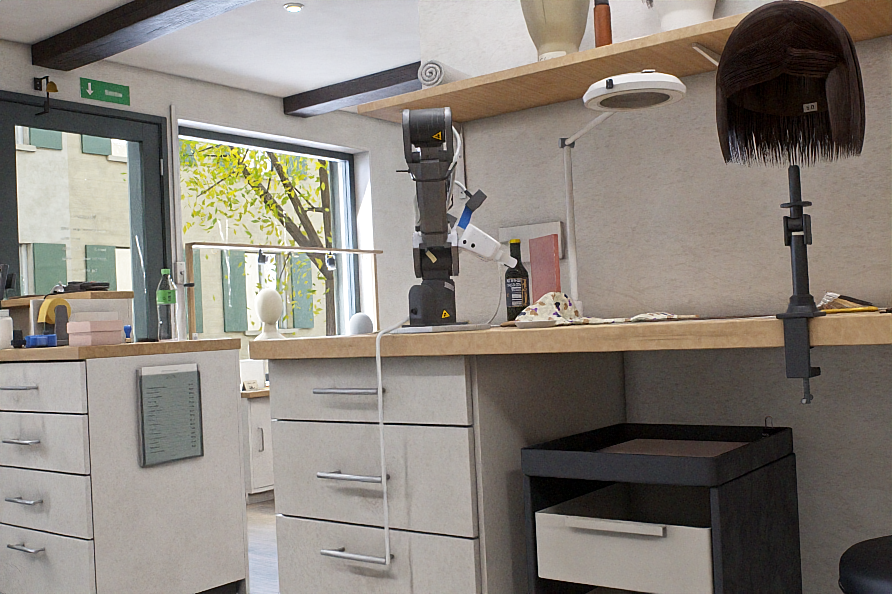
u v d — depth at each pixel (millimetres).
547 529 1635
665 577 1502
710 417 2031
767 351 1955
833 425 1875
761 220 1959
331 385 1886
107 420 2827
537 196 2291
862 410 1841
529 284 2307
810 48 1210
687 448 1724
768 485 1625
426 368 1738
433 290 1765
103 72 4976
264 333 5418
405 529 1794
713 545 1452
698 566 1469
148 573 2909
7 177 4528
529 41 2299
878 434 1823
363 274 6675
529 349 1543
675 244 2076
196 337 5303
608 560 1564
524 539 1789
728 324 1340
